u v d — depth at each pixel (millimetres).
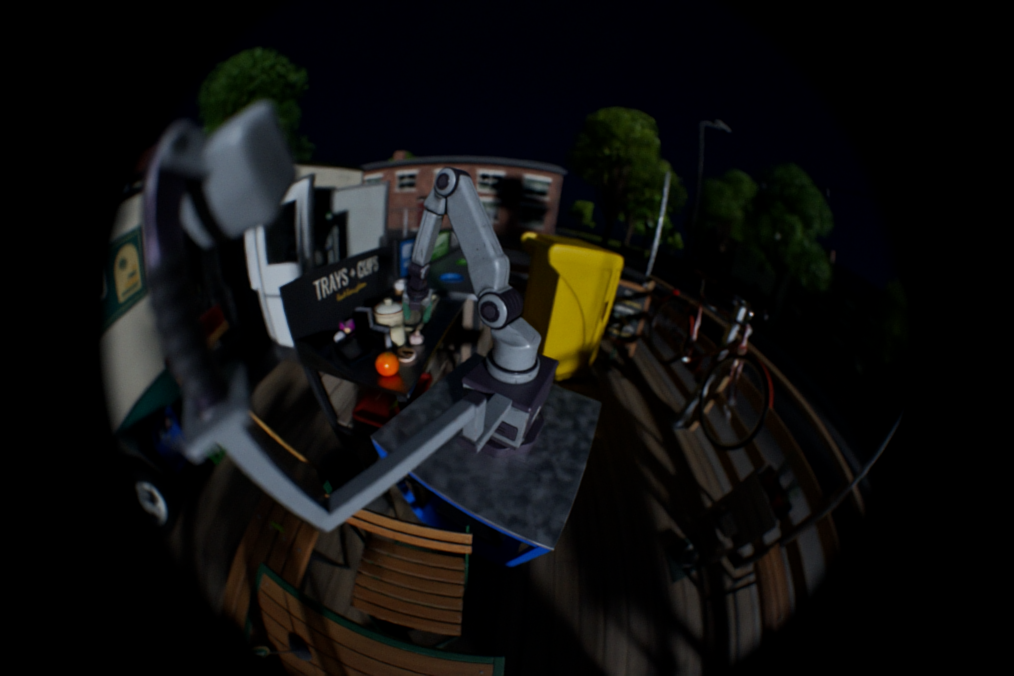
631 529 931
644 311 2600
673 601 354
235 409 51
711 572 409
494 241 439
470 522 823
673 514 956
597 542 888
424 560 497
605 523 1000
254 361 1588
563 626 409
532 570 752
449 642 287
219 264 1169
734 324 1076
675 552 683
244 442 60
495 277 438
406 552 507
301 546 338
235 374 66
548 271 1966
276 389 1421
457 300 1313
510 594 615
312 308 686
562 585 656
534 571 746
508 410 434
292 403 1373
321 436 1232
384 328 712
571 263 1639
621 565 716
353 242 2367
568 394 782
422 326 963
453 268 1879
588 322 1959
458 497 423
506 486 464
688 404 1651
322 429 1287
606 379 2355
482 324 1639
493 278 441
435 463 492
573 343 2065
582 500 1164
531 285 2419
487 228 429
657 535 847
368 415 919
